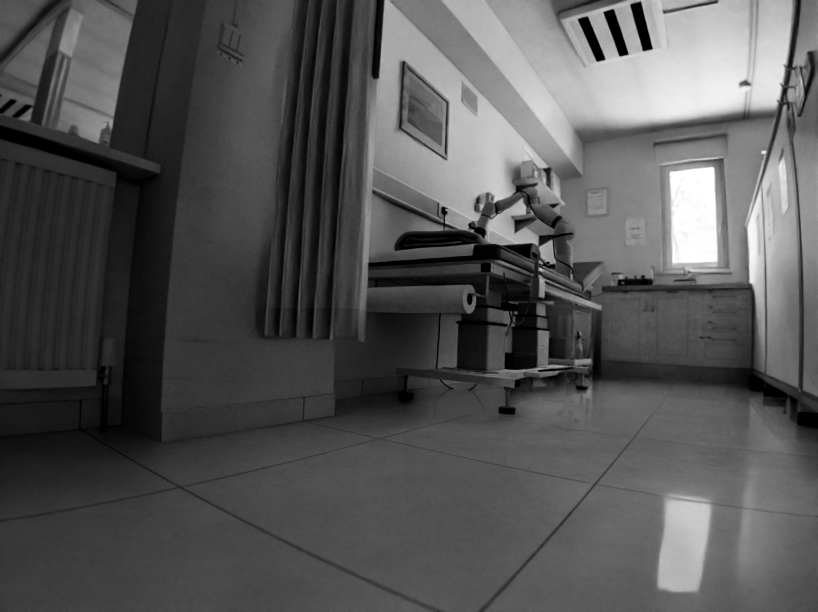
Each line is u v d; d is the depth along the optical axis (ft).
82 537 1.807
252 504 2.433
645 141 14.321
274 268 4.089
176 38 4.109
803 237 5.170
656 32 9.025
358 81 3.731
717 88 11.195
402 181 7.865
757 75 10.287
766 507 2.499
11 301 2.980
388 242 7.530
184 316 3.757
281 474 2.996
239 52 4.101
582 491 2.903
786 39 8.645
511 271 5.696
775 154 6.881
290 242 3.979
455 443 4.146
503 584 1.729
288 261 3.966
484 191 10.656
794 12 3.917
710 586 1.648
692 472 3.329
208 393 3.939
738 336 11.146
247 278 4.283
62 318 3.305
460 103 9.668
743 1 7.837
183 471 2.885
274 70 4.508
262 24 4.356
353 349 6.803
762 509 2.471
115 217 3.998
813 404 4.535
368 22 3.785
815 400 4.483
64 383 3.306
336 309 3.556
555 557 1.968
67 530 1.846
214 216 3.987
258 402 4.348
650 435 4.768
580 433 4.816
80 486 2.397
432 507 2.553
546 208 8.675
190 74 3.815
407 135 7.992
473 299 5.240
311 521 2.267
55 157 3.212
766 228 8.467
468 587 1.702
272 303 4.069
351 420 4.990
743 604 1.481
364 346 7.016
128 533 1.917
